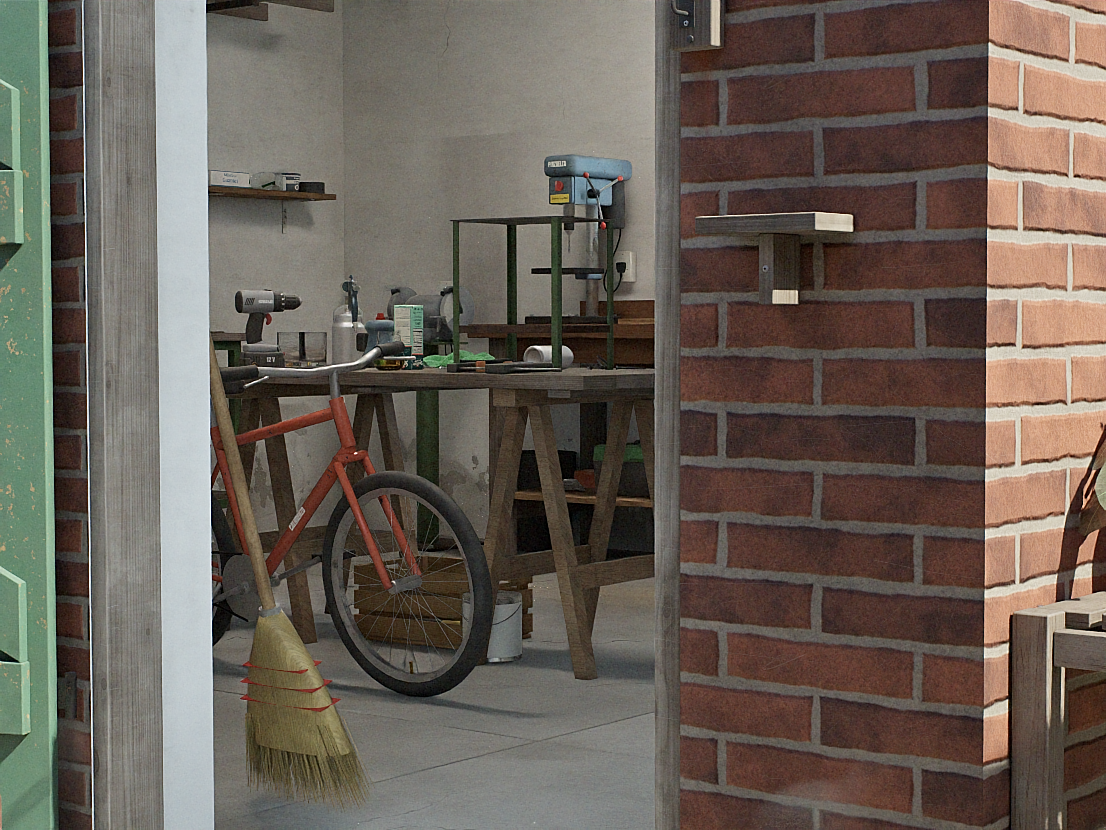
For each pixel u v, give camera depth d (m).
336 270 8.926
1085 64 2.413
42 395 3.120
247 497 3.651
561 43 8.183
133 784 3.210
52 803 3.152
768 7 2.389
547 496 5.177
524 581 5.779
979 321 2.239
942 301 2.265
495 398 5.166
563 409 8.246
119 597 3.178
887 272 2.306
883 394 2.315
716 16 2.412
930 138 2.267
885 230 2.305
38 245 3.111
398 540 4.922
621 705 4.789
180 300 3.310
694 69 2.455
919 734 2.303
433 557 6.002
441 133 8.589
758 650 2.430
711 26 2.407
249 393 5.751
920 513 2.292
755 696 2.435
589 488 7.806
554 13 8.199
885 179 2.303
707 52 2.443
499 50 8.380
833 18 2.336
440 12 8.567
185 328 3.320
